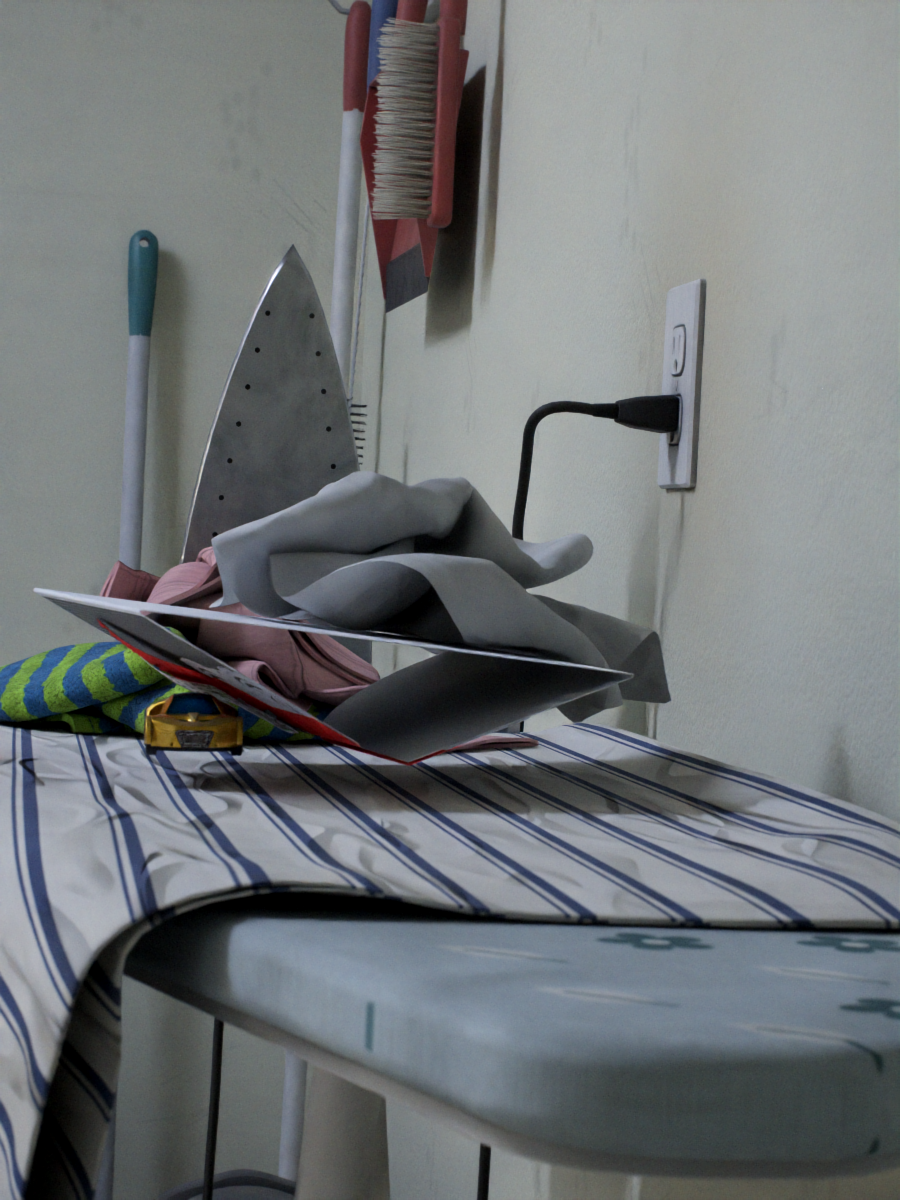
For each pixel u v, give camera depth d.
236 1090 2.939
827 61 1.340
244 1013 0.760
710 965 0.707
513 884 0.832
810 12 1.372
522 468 1.591
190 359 2.911
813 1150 0.597
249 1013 0.738
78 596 1.157
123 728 1.371
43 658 1.403
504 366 2.137
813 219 1.351
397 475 2.659
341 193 2.750
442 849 0.921
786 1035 0.607
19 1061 0.797
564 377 1.914
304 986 0.702
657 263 1.662
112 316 2.897
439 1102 0.651
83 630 2.900
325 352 1.603
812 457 1.334
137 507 2.859
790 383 1.376
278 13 2.917
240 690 1.131
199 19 2.903
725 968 0.703
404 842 0.937
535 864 0.890
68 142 2.885
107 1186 2.836
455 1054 0.627
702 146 1.569
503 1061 0.609
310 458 1.607
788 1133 0.594
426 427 2.499
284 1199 2.202
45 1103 0.759
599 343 1.810
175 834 0.885
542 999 0.640
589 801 1.129
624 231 1.753
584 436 1.842
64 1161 0.800
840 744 1.271
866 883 0.835
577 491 1.855
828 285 1.322
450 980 0.661
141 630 1.118
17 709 1.366
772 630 1.388
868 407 1.253
